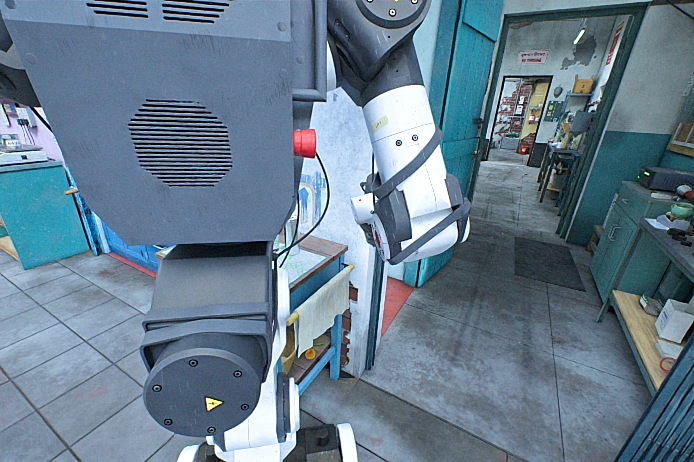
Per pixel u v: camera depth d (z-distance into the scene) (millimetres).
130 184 281
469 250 2971
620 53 2749
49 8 211
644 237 1889
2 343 1644
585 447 1254
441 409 1386
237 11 230
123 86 240
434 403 1413
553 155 4402
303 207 1338
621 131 2756
